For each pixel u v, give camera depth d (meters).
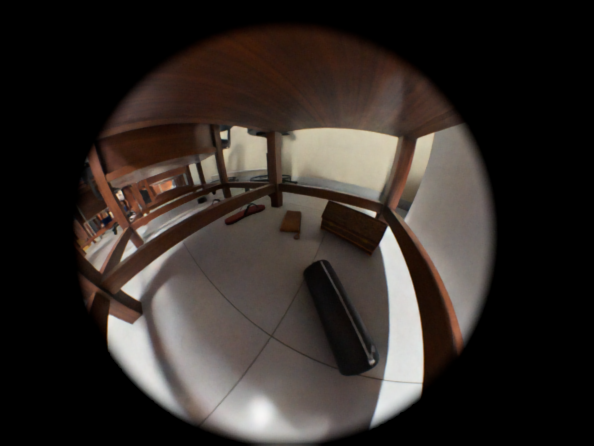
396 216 0.237
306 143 0.910
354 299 0.197
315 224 0.465
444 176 0.133
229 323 0.162
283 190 0.544
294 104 0.159
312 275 0.201
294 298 0.216
